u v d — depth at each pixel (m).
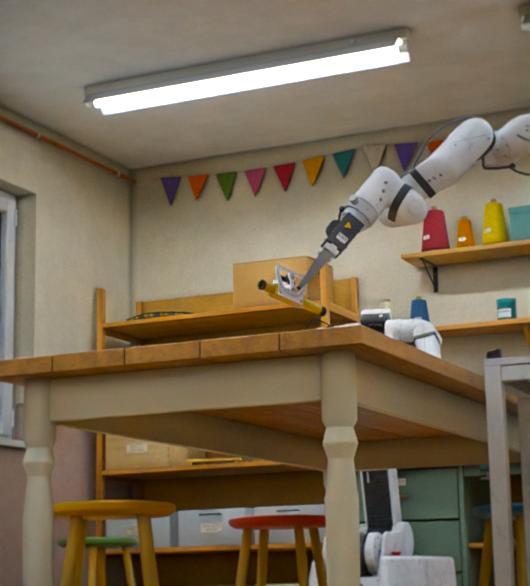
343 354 2.789
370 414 3.816
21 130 6.964
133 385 2.988
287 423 3.984
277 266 3.195
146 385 2.975
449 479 6.159
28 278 6.957
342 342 2.729
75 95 6.705
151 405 2.962
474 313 6.937
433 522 6.155
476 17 5.881
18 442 6.625
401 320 6.049
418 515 6.188
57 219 7.174
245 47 6.155
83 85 6.576
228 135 7.336
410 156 7.199
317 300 6.809
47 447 3.053
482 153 3.420
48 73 6.416
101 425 3.285
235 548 6.761
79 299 7.283
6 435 6.772
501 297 6.895
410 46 6.181
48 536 3.014
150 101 6.547
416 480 6.219
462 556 6.079
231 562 7.207
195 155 7.660
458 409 3.455
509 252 6.797
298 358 2.843
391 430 4.210
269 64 6.160
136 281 7.759
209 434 3.764
